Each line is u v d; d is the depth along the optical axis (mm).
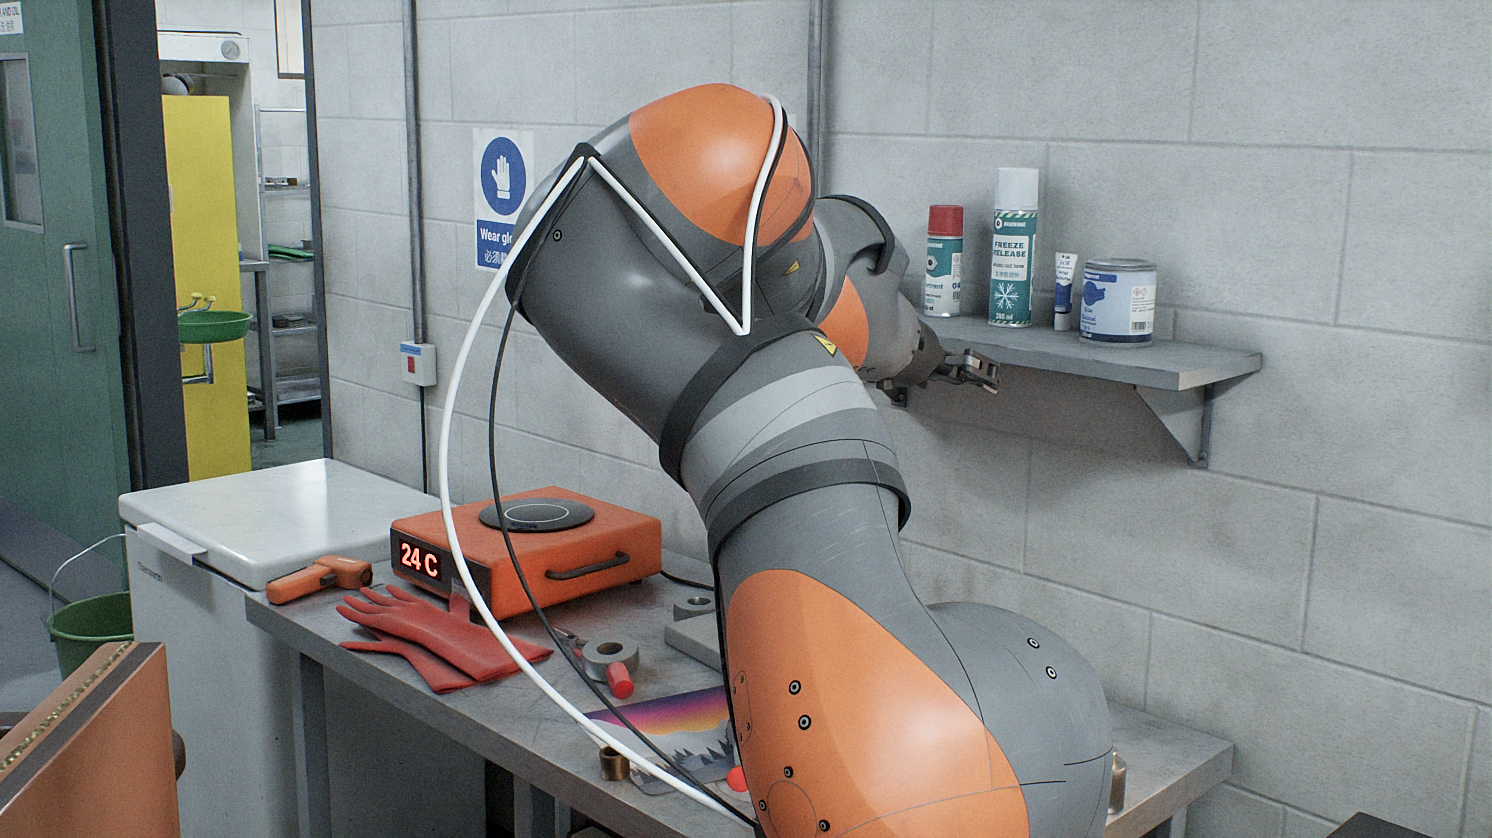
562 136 2577
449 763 2846
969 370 1475
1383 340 1580
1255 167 1657
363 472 3096
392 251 3051
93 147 3956
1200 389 1729
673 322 924
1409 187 1537
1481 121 1477
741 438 869
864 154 2076
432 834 2844
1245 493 1723
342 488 2965
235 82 6703
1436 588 1576
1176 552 1801
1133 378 1584
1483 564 1537
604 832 1747
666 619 2179
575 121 2544
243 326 4580
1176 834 1795
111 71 3980
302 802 2333
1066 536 1917
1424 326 1546
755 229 922
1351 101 1568
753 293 902
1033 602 1972
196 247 4746
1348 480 1630
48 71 4083
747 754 805
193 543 2645
